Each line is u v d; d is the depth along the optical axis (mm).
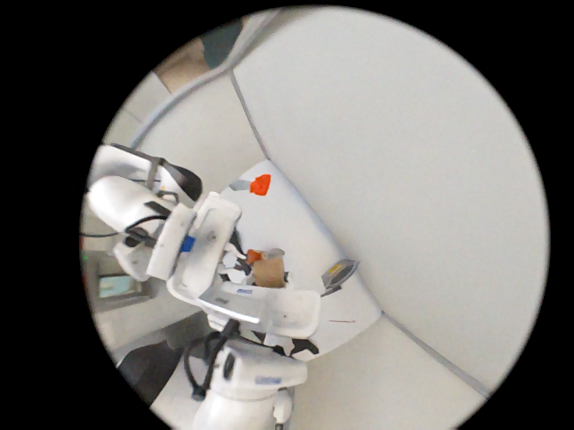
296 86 62
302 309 121
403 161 69
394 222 140
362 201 185
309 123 126
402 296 217
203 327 567
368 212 190
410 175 73
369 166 115
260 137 424
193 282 87
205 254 107
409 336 228
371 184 137
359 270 482
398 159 72
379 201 145
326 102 70
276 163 558
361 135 85
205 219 109
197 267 95
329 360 363
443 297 83
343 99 55
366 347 335
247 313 61
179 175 79
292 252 529
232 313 58
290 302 130
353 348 374
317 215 558
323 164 205
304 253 529
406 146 54
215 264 117
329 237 542
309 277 511
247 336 1012
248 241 533
